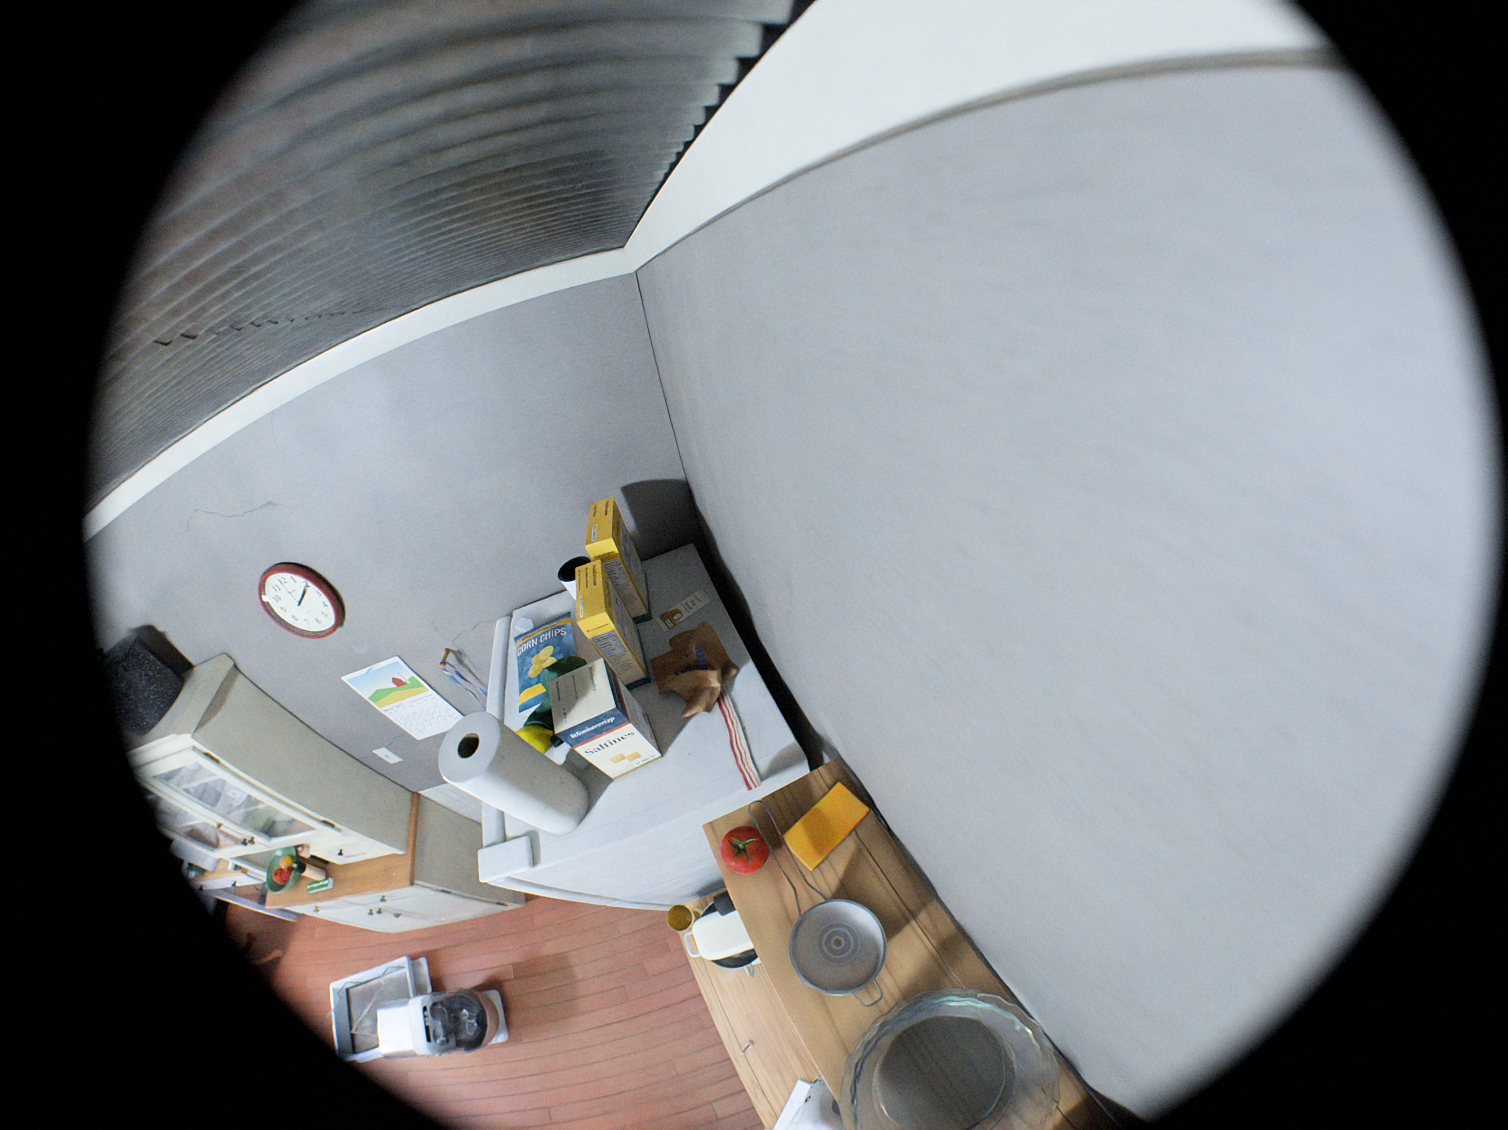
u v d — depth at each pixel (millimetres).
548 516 967
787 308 234
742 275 276
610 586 784
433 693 983
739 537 661
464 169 151
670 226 361
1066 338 92
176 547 353
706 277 355
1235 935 52
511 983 928
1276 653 55
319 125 52
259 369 302
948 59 66
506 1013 792
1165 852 87
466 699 1071
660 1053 779
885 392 179
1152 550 87
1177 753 85
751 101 142
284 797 515
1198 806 76
